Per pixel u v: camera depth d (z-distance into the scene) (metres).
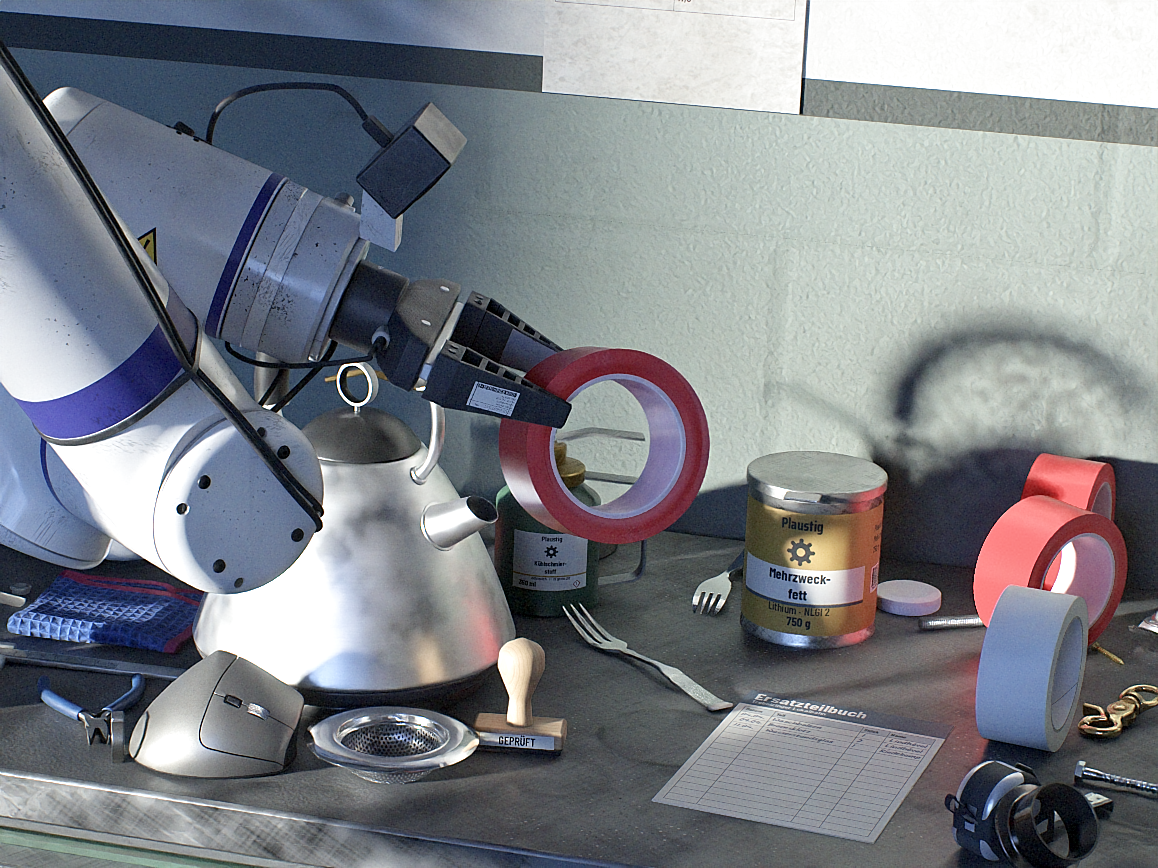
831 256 2.301
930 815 1.856
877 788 1.891
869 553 2.133
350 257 1.610
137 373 1.437
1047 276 2.260
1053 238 2.251
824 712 2.013
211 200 1.595
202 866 1.882
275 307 1.601
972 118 2.242
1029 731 1.929
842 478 2.138
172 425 1.457
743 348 2.341
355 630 1.940
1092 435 2.286
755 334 2.335
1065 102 2.220
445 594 1.967
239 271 1.593
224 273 1.594
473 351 1.604
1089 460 2.245
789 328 2.327
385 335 1.600
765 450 2.360
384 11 2.343
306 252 1.598
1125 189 2.226
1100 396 2.275
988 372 2.294
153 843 1.889
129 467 1.462
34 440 1.571
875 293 2.300
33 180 1.377
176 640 2.076
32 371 1.424
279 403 1.642
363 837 1.810
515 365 1.684
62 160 1.396
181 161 1.603
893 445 2.331
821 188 2.288
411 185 1.585
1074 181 2.234
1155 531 2.294
